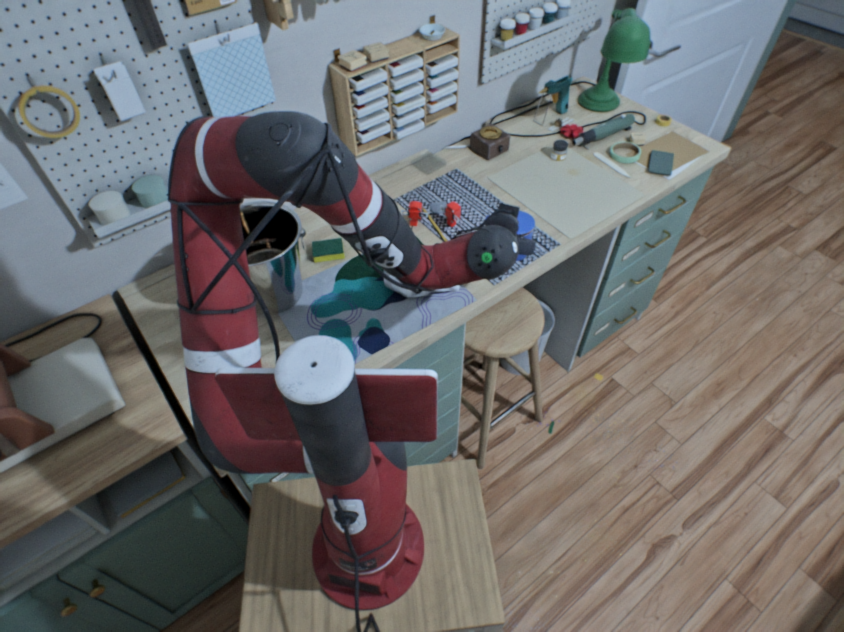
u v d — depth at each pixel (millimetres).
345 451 635
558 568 1716
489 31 1581
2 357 1103
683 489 1870
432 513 1062
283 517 1064
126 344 1244
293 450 772
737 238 2662
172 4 1050
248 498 1243
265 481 1207
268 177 639
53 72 1001
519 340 1550
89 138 1104
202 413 778
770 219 2745
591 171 1622
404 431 696
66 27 973
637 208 1525
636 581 1688
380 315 1282
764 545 1750
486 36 1585
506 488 1884
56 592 1165
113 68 1019
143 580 1360
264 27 1205
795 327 2306
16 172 1084
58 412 1083
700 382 2142
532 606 1649
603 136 1694
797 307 2375
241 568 1644
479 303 1300
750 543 1754
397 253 853
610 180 1592
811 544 1750
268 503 1082
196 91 1175
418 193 1575
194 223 714
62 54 993
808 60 3778
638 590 1672
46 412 1083
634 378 2160
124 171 1185
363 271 1376
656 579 1691
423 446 1664
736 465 1921
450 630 940
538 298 2099
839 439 1978
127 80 1041
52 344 1249
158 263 1403
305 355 565
